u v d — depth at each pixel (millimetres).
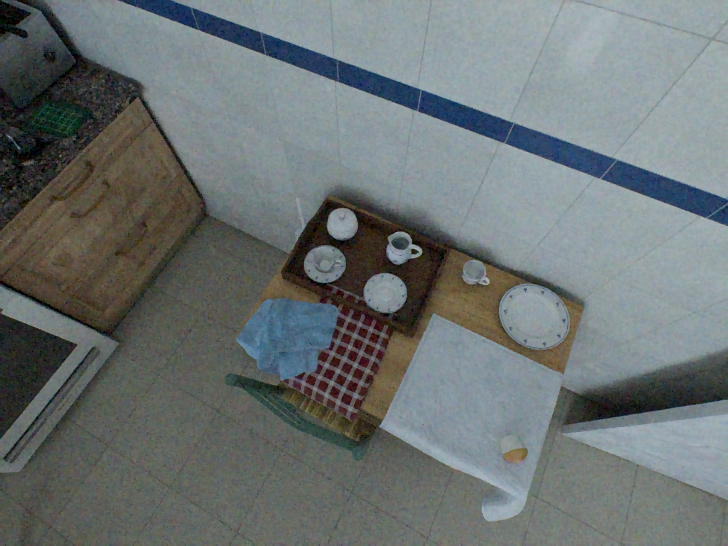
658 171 747
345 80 931
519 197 973
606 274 1051
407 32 760
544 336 1131
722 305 945
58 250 1413
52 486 1663
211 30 1007
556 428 1733
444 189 1082
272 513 1613
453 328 1154
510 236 1112
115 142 1436
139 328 1944
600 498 1622
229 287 2028
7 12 1312
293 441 1724
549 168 860
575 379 1680
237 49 1021
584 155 793
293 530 1588
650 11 559
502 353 1122
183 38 1087
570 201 907
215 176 1740
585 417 1751
